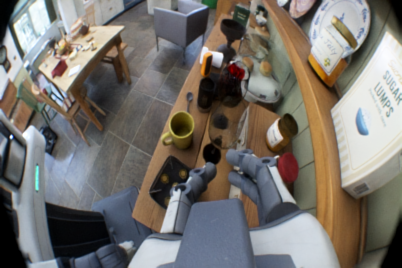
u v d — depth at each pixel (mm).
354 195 59
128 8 3121
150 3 2697
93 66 894
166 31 1682
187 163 406
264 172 76
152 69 1851
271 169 77
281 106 506
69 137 1091
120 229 684
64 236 217
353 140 67
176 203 80
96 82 1581
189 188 99
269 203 51
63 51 746
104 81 1613
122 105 1479
